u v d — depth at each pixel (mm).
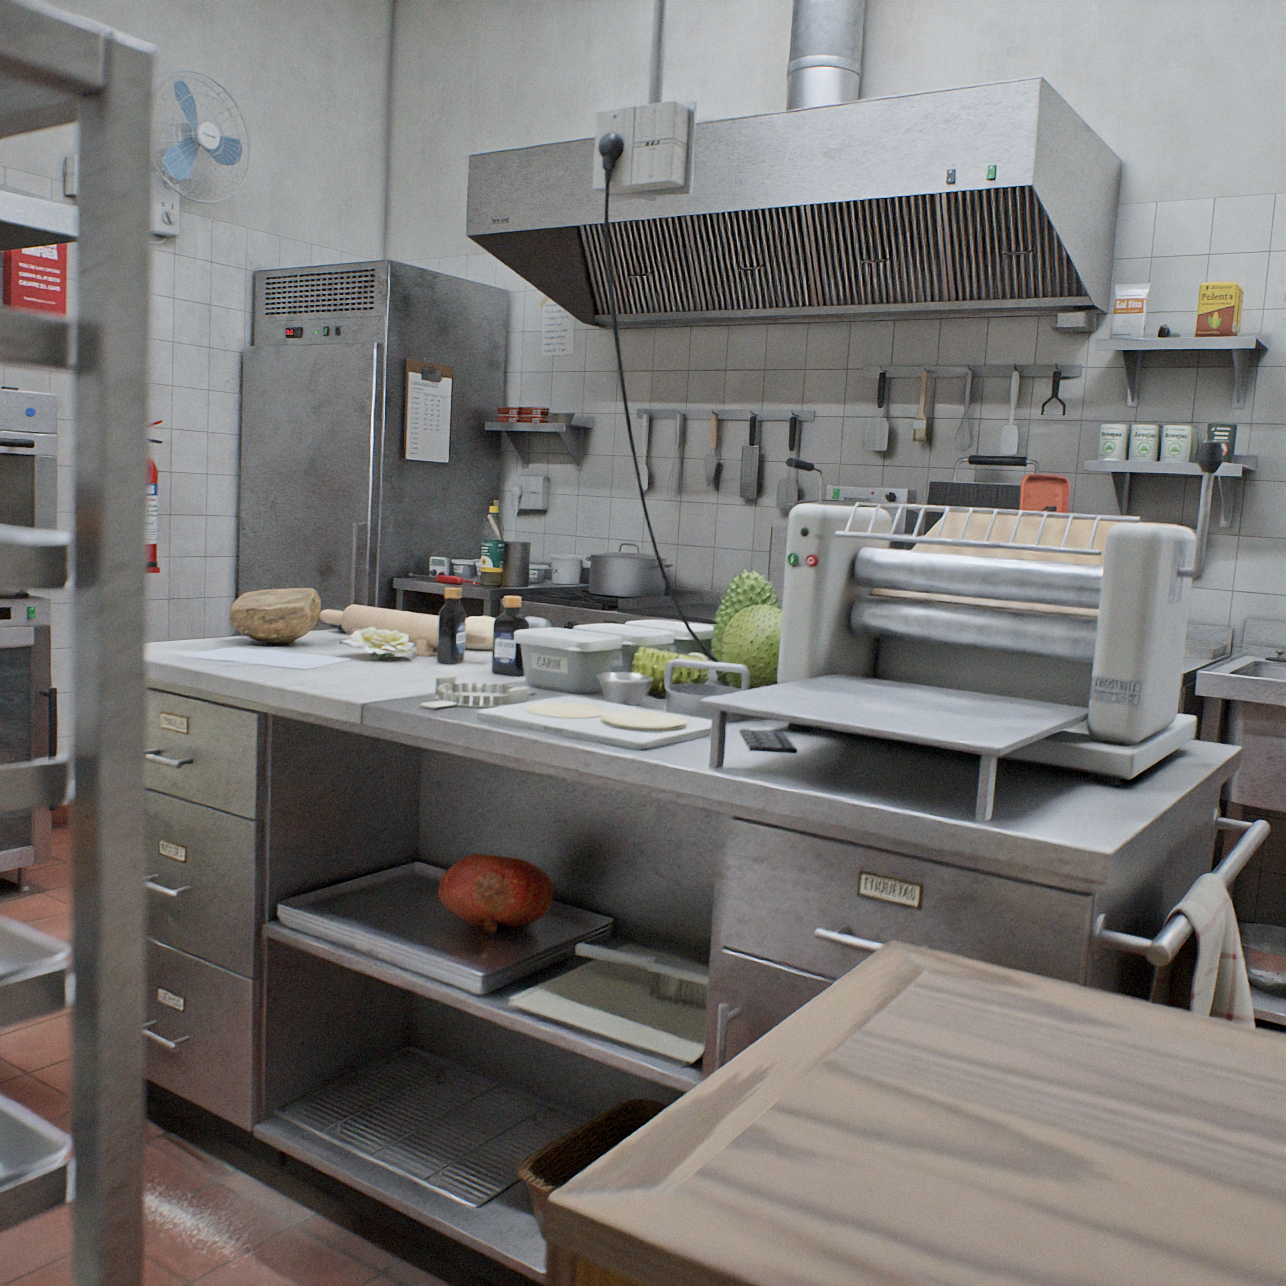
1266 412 3290
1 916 3295
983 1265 735
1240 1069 1025
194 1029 2163
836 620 1824
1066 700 1788
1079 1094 964
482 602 4742
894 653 1933
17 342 533
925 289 3788
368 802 2223
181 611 4474
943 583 1759
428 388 4354
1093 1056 1035
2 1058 2509
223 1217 2018
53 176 3900
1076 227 3168
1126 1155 874
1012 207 3454
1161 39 3373
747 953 1528
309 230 4747
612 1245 758
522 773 2185
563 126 4520
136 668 572
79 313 548
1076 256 3195
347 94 4820
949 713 1524
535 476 4698
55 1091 2390
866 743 1755
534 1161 1828
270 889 2060
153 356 4264
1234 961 1485
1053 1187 826
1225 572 3373
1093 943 1302
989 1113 925
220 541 4578
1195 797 1607
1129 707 1548
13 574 544
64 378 4009
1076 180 3126
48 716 3436
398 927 2018
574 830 2128
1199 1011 1377
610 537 4521
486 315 4579
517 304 4693
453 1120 2147
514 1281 1868
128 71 534
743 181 3279
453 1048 2324
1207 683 2835
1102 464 3333
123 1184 597
